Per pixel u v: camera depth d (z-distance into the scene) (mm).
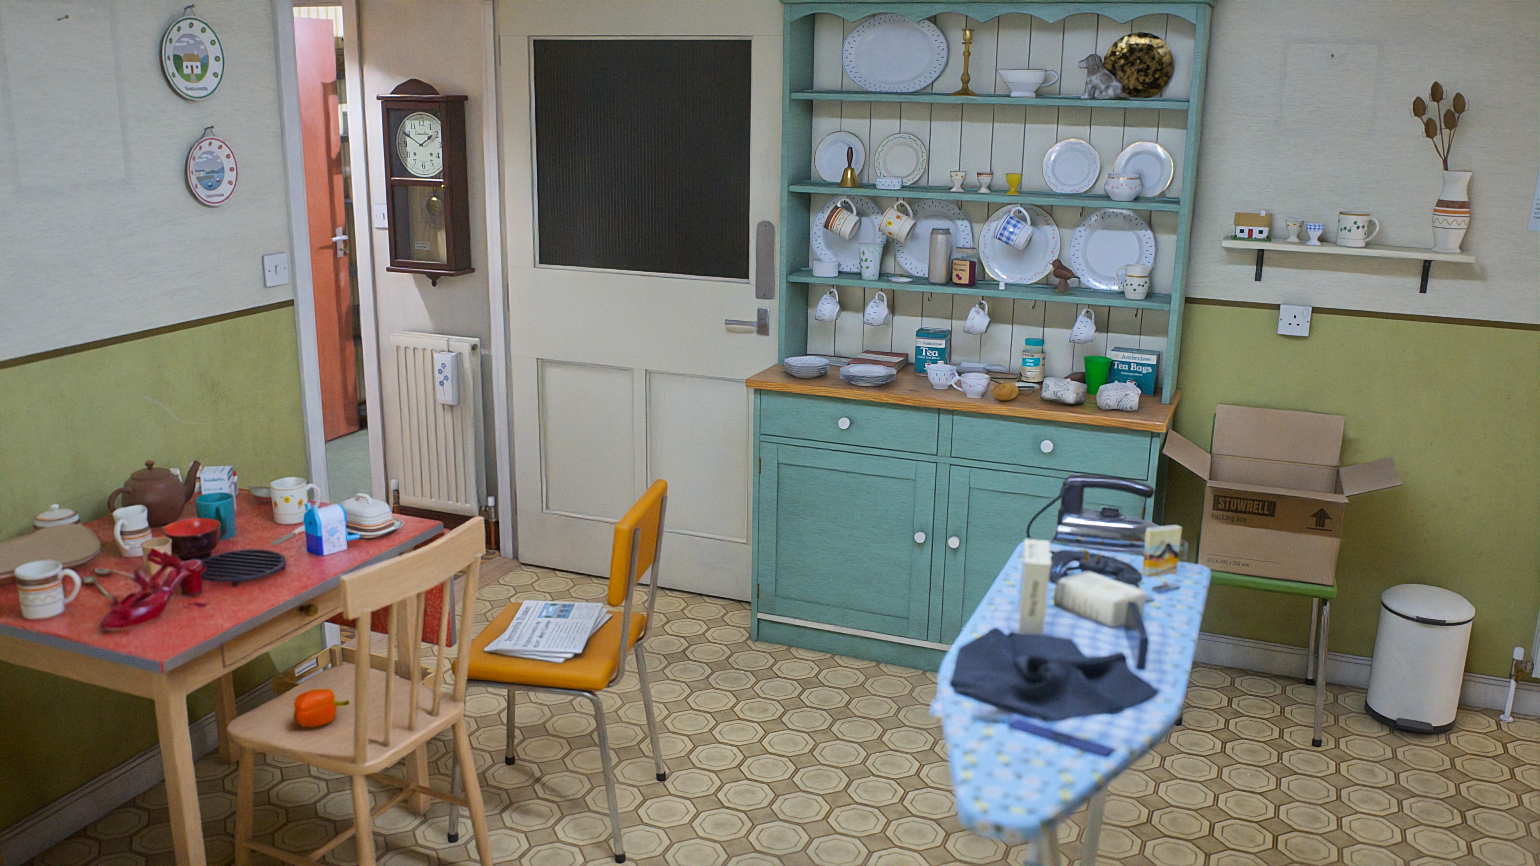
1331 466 3729
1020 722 1862
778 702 3837
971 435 3805
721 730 3665
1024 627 2170
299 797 3277
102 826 3124
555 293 4541
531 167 4462
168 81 3126
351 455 6249
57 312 2913
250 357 3490
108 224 3014
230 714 3401
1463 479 3739
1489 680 3834
